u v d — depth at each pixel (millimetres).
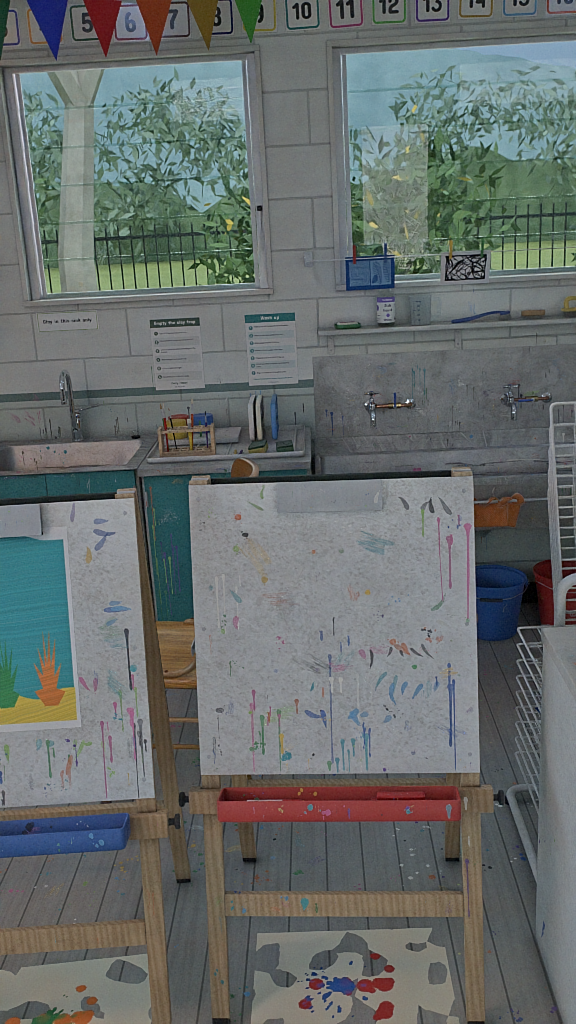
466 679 2006
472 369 4019
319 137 3765
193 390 4063
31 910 2506
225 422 4101
